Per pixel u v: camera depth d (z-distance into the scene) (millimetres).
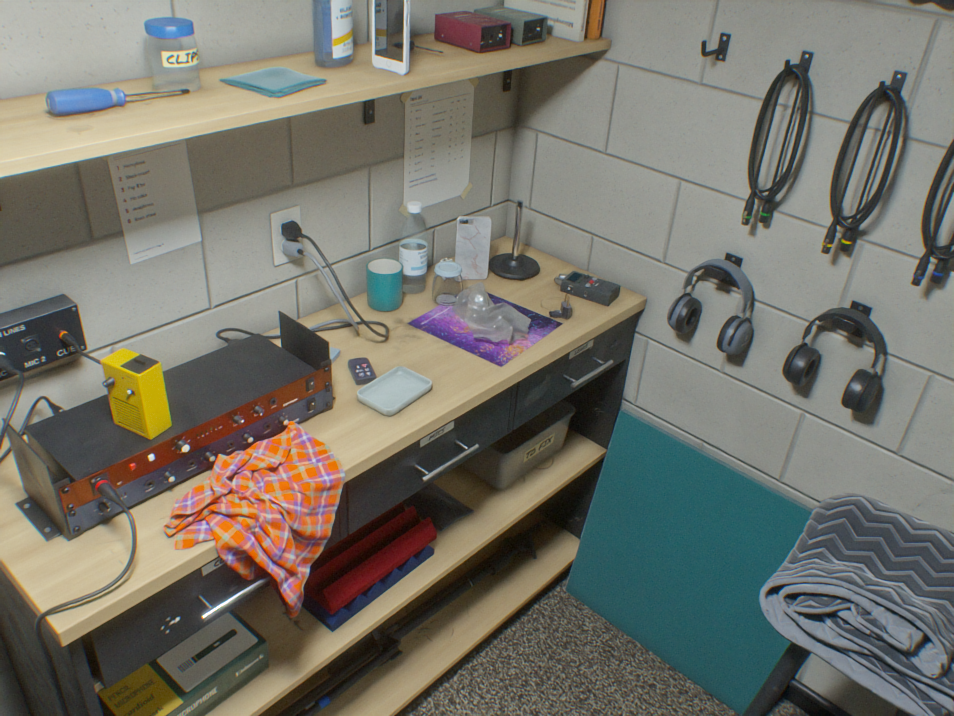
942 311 1543
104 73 1287
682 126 1767
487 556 2378
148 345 1551
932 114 1436
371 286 1821
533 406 1827
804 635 1384
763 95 1624
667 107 1775
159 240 1476
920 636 1304
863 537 1511
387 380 1621
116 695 1451
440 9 1739
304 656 1637
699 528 2068
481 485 2091
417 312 1858
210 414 1342
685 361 1985
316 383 1474
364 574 1716
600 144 1926
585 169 1981
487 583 2293
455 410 1575
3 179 1243
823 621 1374
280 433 1469
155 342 1559
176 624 1274
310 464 1383
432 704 2071
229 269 1616
